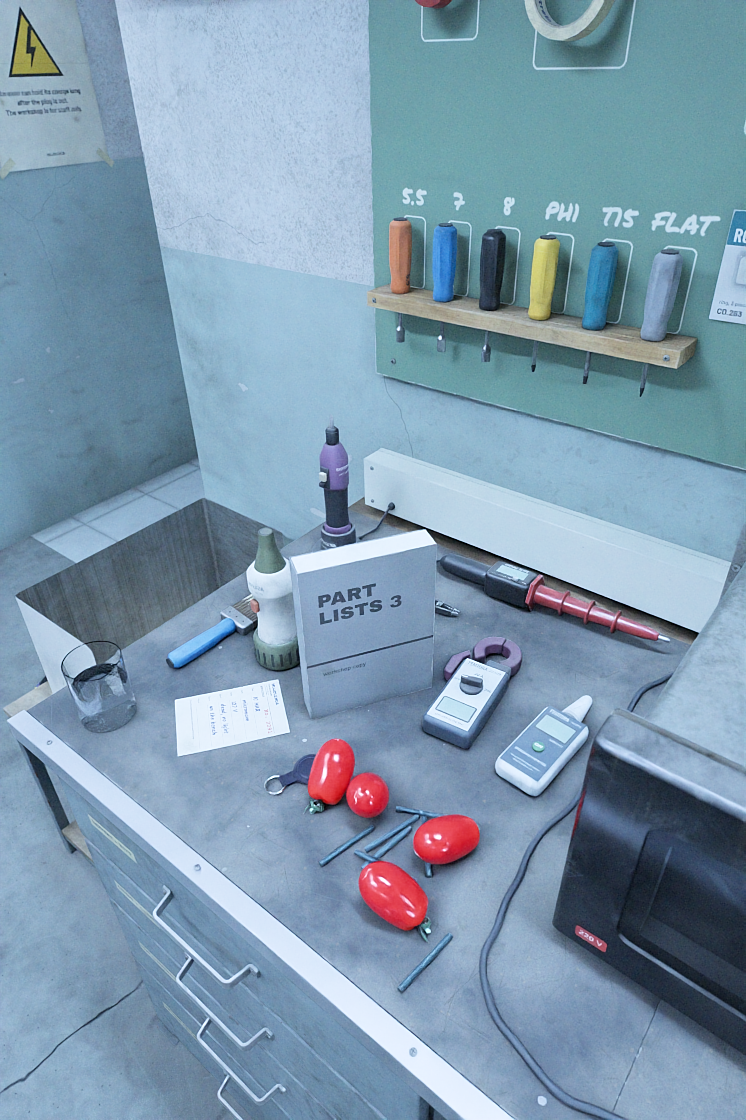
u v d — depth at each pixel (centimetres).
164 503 321.5
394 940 70.4
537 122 89.7
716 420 93.0
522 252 98.5
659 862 56.3
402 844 78.9
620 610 104.4
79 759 89.3
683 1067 61.4
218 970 91.2
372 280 118.1
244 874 76.4
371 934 70.9
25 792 195.4
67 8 245.1
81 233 274.7
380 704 96.0
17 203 253.6
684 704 58.7
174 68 123.3
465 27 89.8
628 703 95.4
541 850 78.1
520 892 74.2
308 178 116.6
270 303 135.0
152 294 307.3
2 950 160.9
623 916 62.2
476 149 95.9
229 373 152.1
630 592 108.5
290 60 108.8
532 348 104.2
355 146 108.7
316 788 81.1
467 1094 60.0
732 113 77.3
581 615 106.2
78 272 278.9
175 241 143.3
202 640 103.9
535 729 88.3
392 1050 62.7
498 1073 61.2
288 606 96.9
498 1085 60.5
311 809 82.1
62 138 257.6
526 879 75.4
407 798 83.8
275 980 77.7
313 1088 88.8
